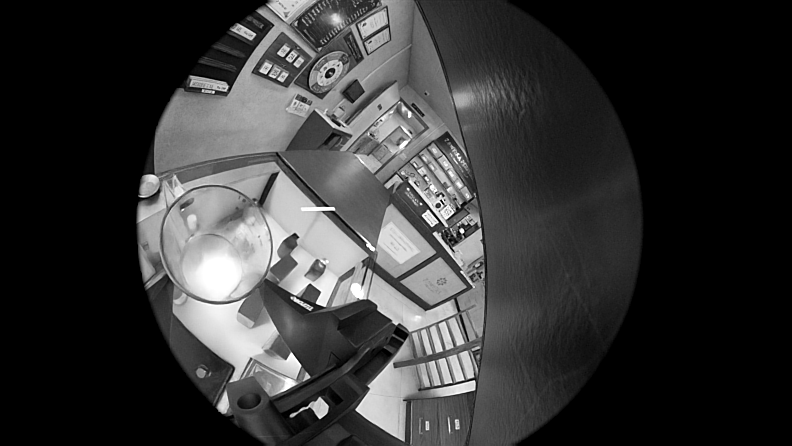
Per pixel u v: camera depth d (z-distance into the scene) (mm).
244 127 827
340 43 756
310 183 507
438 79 1701
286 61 602
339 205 581
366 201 828
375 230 695
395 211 1514
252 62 408
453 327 2602
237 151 952
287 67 662
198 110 330
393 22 757
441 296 2048
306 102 1235
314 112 1496
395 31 913
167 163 299
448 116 2569
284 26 321
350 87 1507
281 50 475
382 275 1923
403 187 1376
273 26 269
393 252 1734
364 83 1705
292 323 61
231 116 621
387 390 858
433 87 2036
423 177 3457
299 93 1051
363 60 1193
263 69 506
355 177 934
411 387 1014
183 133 320
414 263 1789
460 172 3466
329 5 323
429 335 1374
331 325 51
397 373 1064
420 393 1005
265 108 871
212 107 416
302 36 477
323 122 1559
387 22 716
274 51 450
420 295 2052
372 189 1054
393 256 1760
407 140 8610
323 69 938
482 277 3821
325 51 755
